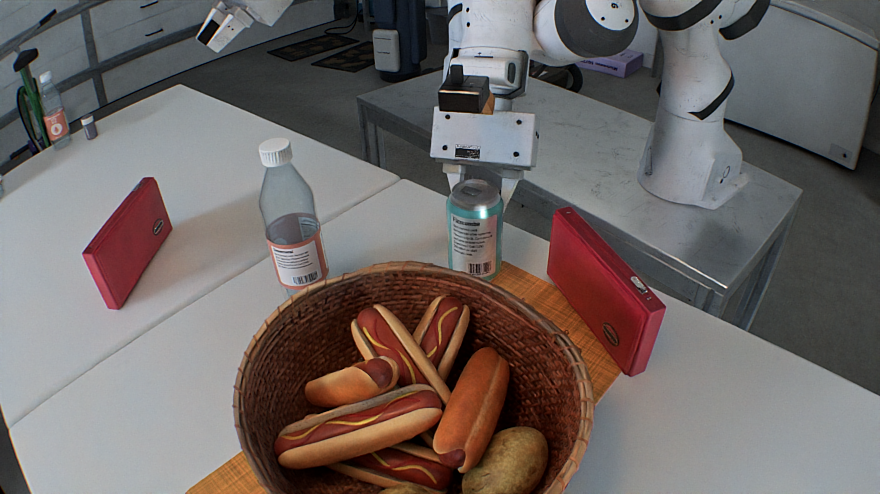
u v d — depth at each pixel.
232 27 0.578
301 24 4.587
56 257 0.721
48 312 0.614
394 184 0.868
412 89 1.235
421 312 0.545
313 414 0.461
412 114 1.114
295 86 3.382
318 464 0.406
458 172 0.645
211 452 0.465
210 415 0.502
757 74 2.540
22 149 2.699
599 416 0.500
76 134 1.143
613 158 0.943
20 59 1.428
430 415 0.409
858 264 1.769
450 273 0.506
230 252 0.728
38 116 1.667
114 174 0.942
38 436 0.440
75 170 0.973
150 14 3.425
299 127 2.836
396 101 1.176
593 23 0.532
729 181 0.855
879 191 2.250
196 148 1.010
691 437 0.469
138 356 0.562
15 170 1.014
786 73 2.412
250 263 0.712
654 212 0.800
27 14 2.522
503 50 0.591
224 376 0.546
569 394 0.427
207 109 1.183
